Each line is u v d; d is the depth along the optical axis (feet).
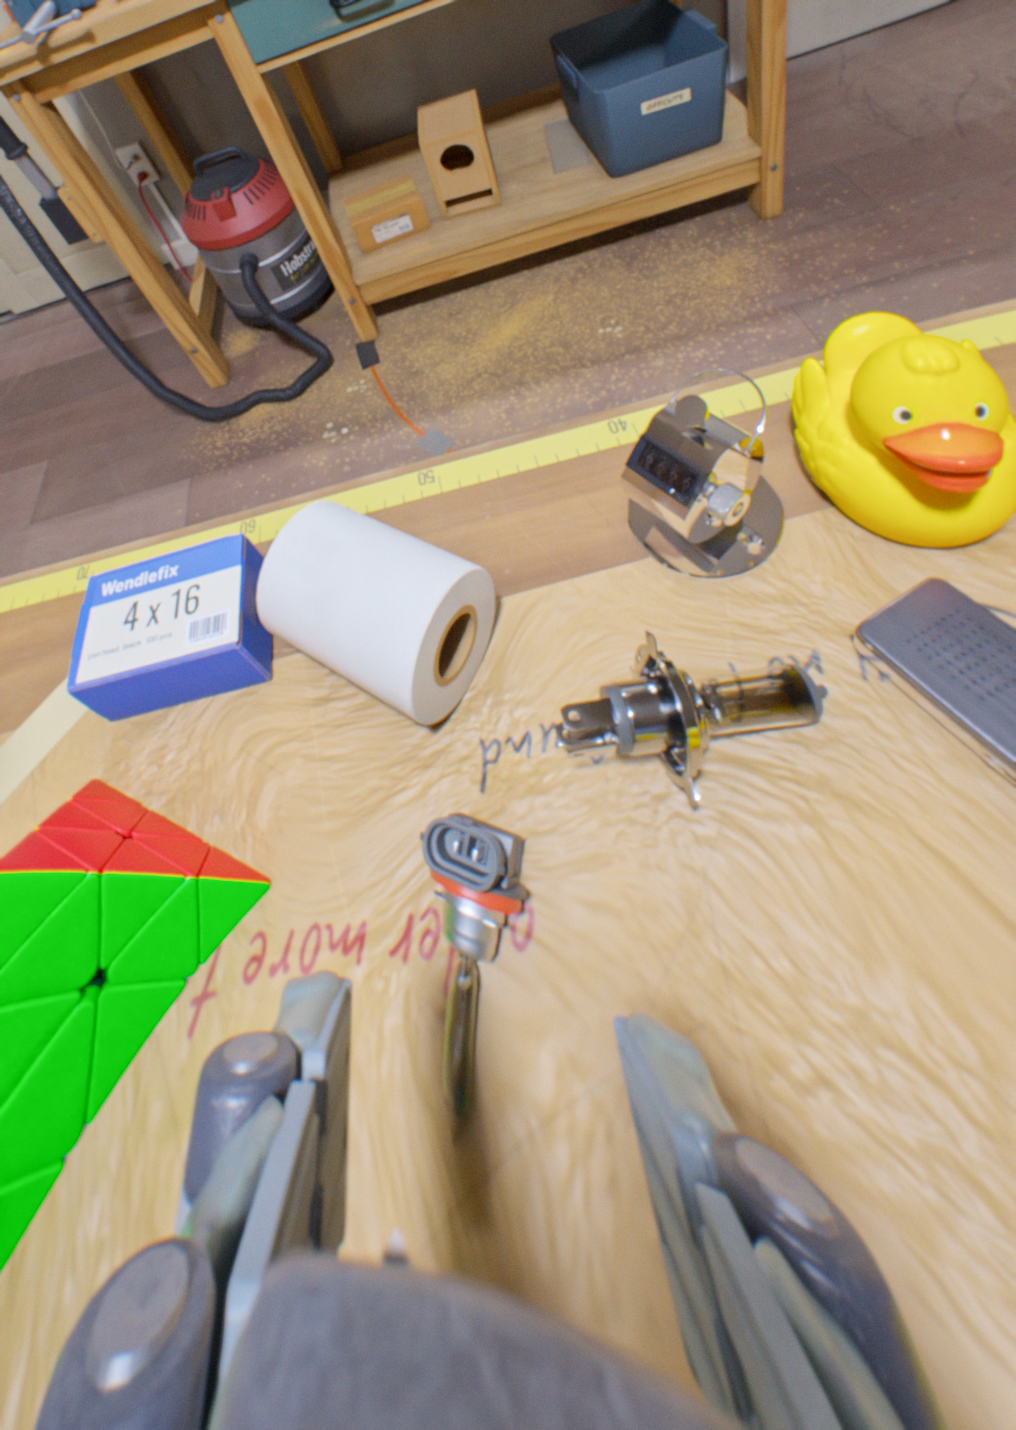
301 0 4.150
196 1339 0.306
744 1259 0.361
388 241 5.629
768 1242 0.368
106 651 1.064
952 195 5.022
